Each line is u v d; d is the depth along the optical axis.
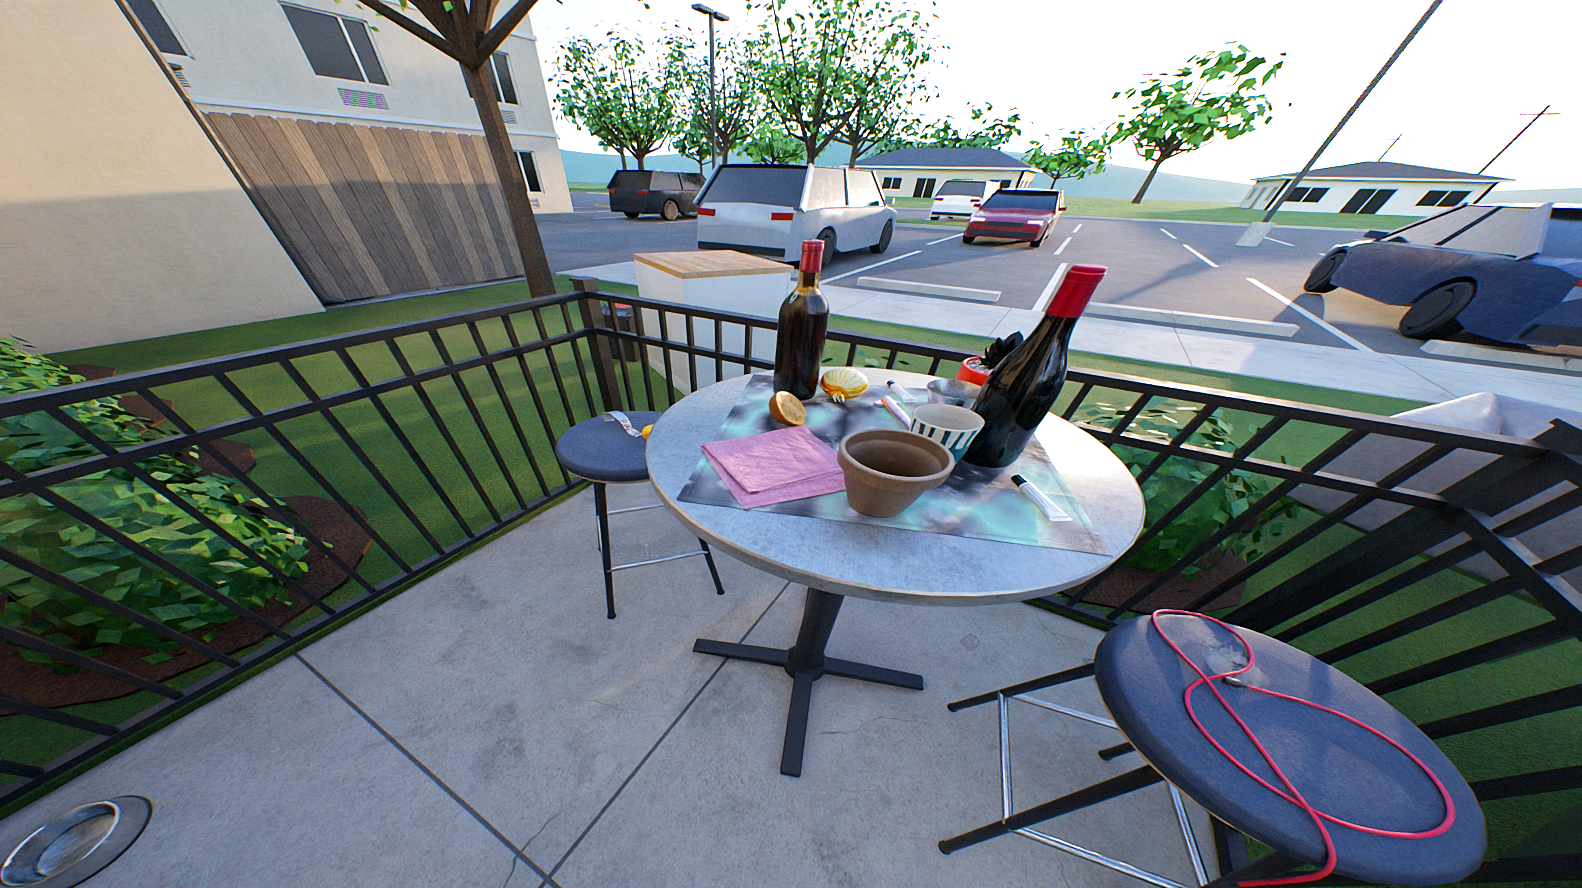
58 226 3.132
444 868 0.921
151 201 3.395
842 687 1.273
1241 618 1.161
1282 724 0.569
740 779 1.071
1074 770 1.106
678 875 0.921
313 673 1.270
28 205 3.012
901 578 0.433
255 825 0.973
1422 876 0.451
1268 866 0.633
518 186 4.140
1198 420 0.937
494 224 5.563
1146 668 0.634
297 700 1.204
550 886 0.902
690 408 0.742
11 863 0.881
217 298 3.874
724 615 1.474
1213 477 0.991
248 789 1.029
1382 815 0.489
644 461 1.065
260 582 1.442
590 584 1.572
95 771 1.052
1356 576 0.966
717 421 0.705
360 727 1.150
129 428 1.783
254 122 3.723
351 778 1.053
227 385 0.937
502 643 1.366
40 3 2.765
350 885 0.896
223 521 1.381
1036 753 1.137
